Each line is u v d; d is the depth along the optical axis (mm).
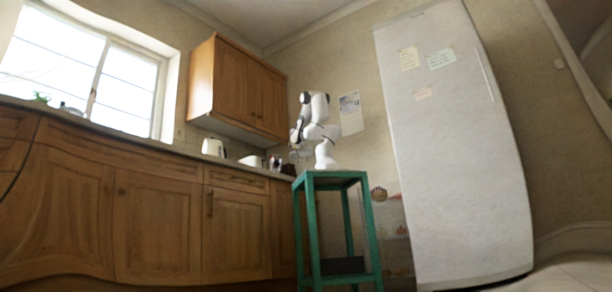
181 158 1809
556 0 2787
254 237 2102
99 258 1266
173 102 2583
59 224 1095
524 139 2018
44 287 1053
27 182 1037
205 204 1859
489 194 1489
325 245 2671
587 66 3728
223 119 2548
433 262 1557
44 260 1020
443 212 1590
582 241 1559
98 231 1311
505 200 1440
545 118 1945
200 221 1802
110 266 1300
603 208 1563
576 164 1700
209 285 1805
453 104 1691
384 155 2569
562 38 1872
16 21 1752
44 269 1016
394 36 1999
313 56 3274
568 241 1600
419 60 1863
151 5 2562
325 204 2767
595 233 1541
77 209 1234
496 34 2269
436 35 1838
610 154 1604
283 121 3171
